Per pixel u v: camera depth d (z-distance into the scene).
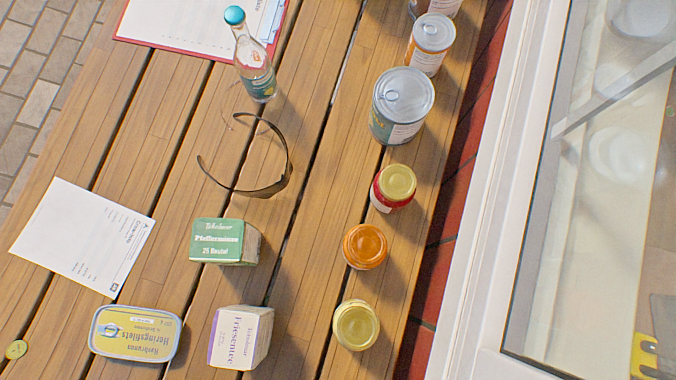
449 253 0.680
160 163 0.751
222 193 0.738
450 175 0.869
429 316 0.691
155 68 0.793
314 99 0.780
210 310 0.693
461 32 0.813
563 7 0.540
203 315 0.691
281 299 0.697
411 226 0.725
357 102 0.779
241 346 0.548
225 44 0.801
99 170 0.758
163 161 0.751
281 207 0.733
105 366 0.672
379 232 0.618
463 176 0.747
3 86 1.655
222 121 0.769
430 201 0.736
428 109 0.652
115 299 0.706
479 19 0.819
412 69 0.667
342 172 0.748
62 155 0.754
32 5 1.736
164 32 0.807
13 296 0.697
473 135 0.763
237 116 0.762
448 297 0.589
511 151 0.523
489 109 0.676
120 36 0.806
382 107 0.653
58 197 0.735
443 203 0.851
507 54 0.666
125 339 0.662
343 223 0.726
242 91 0.783
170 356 0.654
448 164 0.920
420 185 0.742
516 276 0.457
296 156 0.754
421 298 0.792
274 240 0.719
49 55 1.689
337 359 0.676
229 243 0.579
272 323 0.676
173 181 0.743
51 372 0.671
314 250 0.715
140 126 0.767
